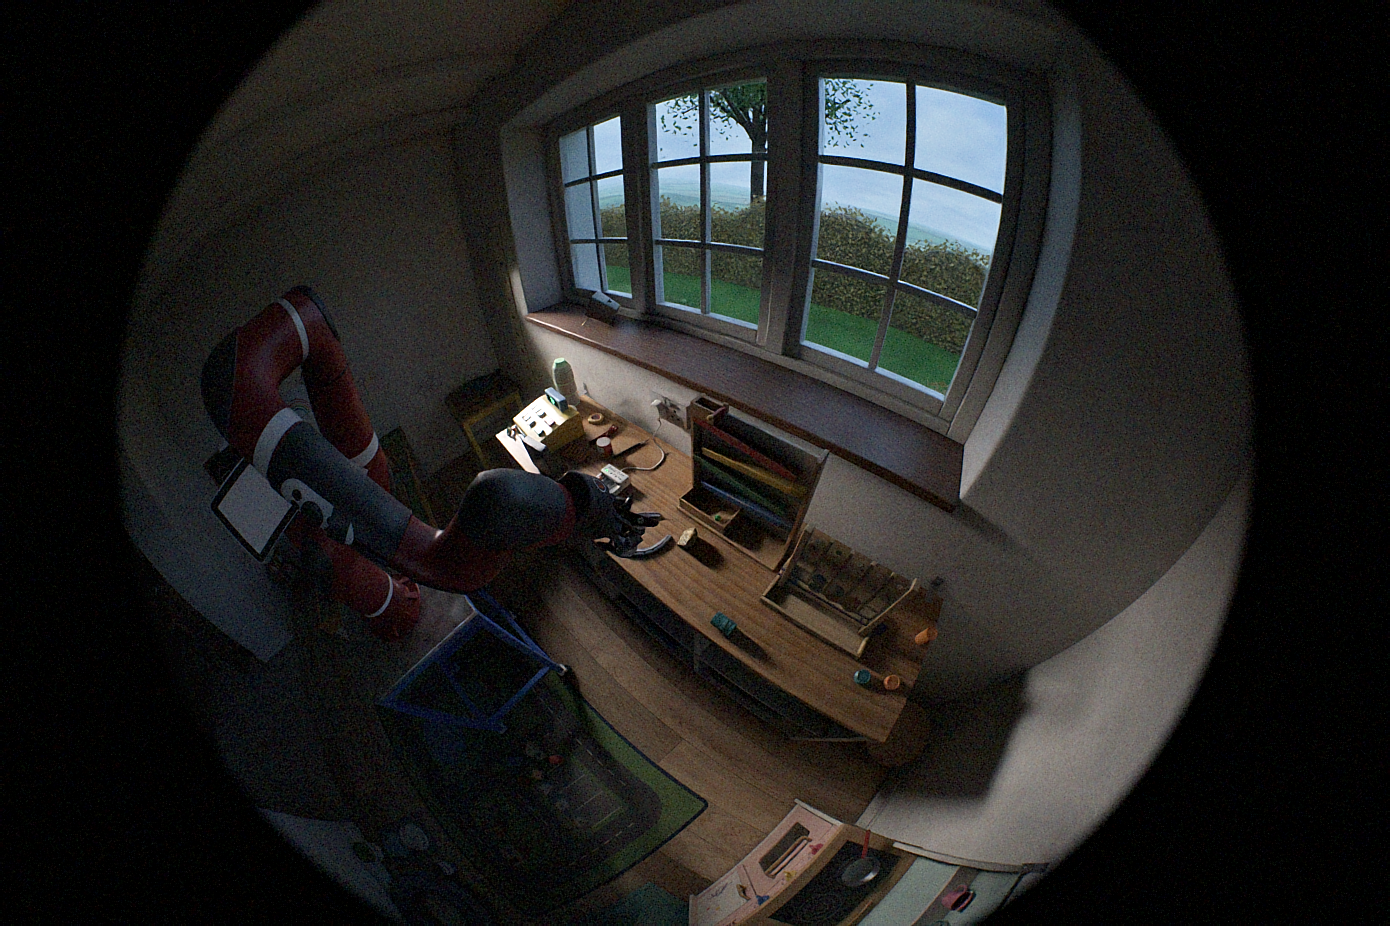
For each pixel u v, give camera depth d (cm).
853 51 28.9
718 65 47.0
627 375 106.8
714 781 75.6
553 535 35.0
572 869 38.1
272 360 16.6
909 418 70.6
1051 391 29.7
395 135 66.8
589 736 89.1
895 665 49.6
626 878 38.0
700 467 84.8
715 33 34.2
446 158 114.5
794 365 87.3
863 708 43.9
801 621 59.5
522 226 114.2
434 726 77.2
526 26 36.7
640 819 61.8
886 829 36.9
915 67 24.6
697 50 42.9
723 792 71.5
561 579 146.4
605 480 93.4
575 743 86.0
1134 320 13.0
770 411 72.8
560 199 114.9
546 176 108.6
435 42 25.5
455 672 96.1
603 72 52.3
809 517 82.9
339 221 84.6
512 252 119.8
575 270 136.6
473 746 75.5
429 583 28.7
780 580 65.6
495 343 197.4
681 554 76.0
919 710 67.9
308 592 106.4
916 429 66.9
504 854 36.4
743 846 50.9
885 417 70.6
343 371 31.4
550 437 100.8
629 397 112.9
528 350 158.5
